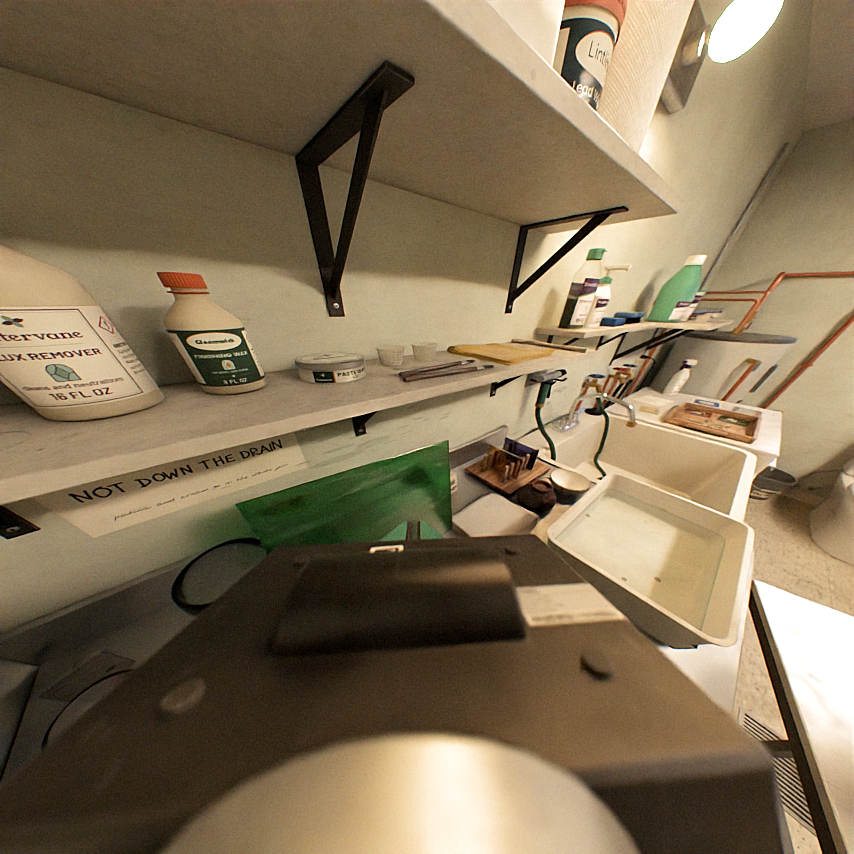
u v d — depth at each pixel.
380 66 0.164
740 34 0.440
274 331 0.340
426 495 0.489
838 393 1.498
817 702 0.347
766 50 0.711
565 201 0.375
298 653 0.061
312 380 0.311
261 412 0.232
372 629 0.063
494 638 0.064
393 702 0.050
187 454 0.190
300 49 0.154
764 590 0.483
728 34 0.444
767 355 1.356
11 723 0.308
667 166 0.702
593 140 0.236
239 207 0.266
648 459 1.152
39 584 0.323
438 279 0.449
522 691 0.052
